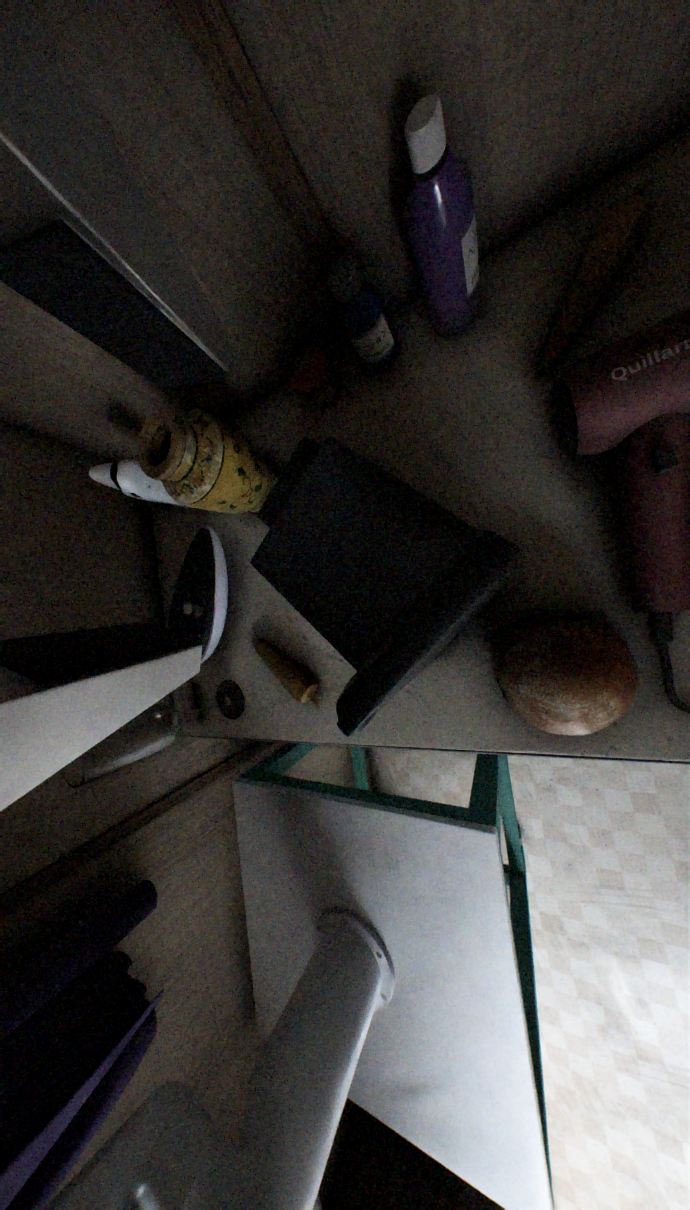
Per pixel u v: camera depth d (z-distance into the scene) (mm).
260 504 440
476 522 330
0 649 52
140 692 61
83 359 372
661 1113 823
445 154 216
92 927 382
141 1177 268
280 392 452
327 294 342
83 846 433
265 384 453
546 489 300
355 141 236
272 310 350
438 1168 698
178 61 192
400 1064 447
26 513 447
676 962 807
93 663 53
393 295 355
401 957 445
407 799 481
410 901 438
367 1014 405
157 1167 272
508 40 203
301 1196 276
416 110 201
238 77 199
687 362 206
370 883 467
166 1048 477
